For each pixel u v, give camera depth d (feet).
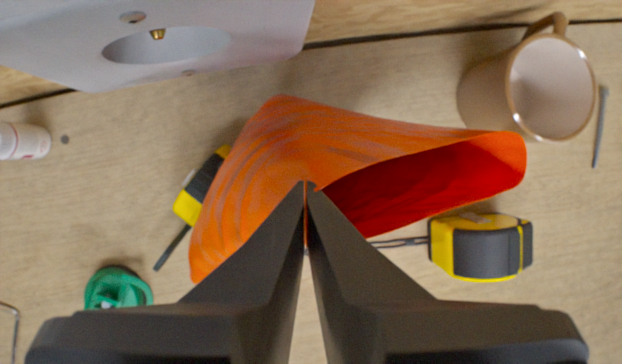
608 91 1.254
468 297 1.297
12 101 1.165
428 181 0.868
